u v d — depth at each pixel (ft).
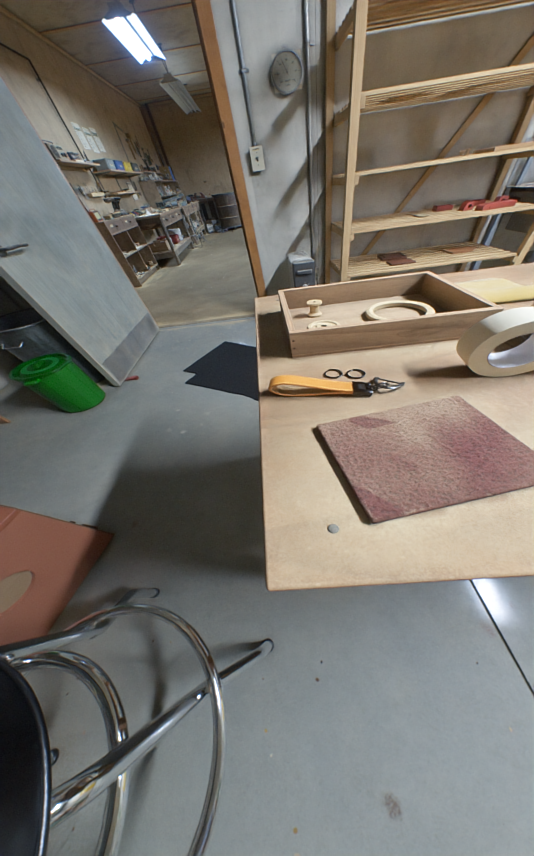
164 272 14.142
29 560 2.337
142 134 18.534
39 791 0.716
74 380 4.846
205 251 17.531
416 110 4.602
